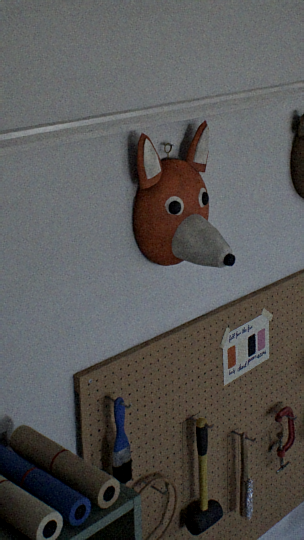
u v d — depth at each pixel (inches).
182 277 81.84
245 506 90.22
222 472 89.85
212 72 81.05
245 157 86.90
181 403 82.88
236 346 88.55
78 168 69.71
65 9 66.40
